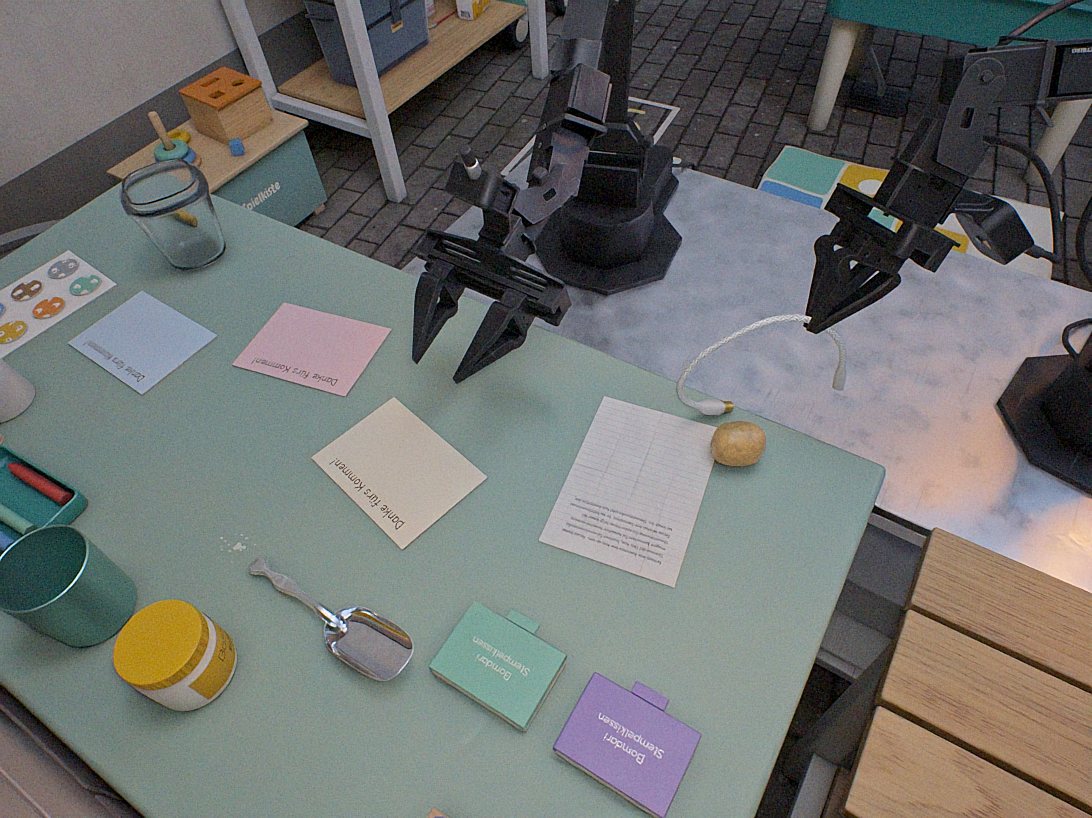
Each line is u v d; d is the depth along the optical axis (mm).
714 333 918
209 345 814
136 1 1803
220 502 681
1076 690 553
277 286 872
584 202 971
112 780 532
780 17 2813
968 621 592
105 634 593
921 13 1882
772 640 571
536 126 2404
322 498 678
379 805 512
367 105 1932
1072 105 1874
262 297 861
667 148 1091
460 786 517
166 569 639
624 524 642
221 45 2048
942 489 759
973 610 597
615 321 941
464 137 2390
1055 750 528
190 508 678
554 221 1065
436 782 520
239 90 1839
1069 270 1839
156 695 523
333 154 2364
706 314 940
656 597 599
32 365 810
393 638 566
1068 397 760
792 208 1069
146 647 524
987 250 573
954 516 738
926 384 848
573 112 638
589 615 592
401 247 2041
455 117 2471
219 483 695
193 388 774
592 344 917
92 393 778
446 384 759
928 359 872
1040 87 488
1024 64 486
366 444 712
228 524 665
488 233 615
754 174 2170
